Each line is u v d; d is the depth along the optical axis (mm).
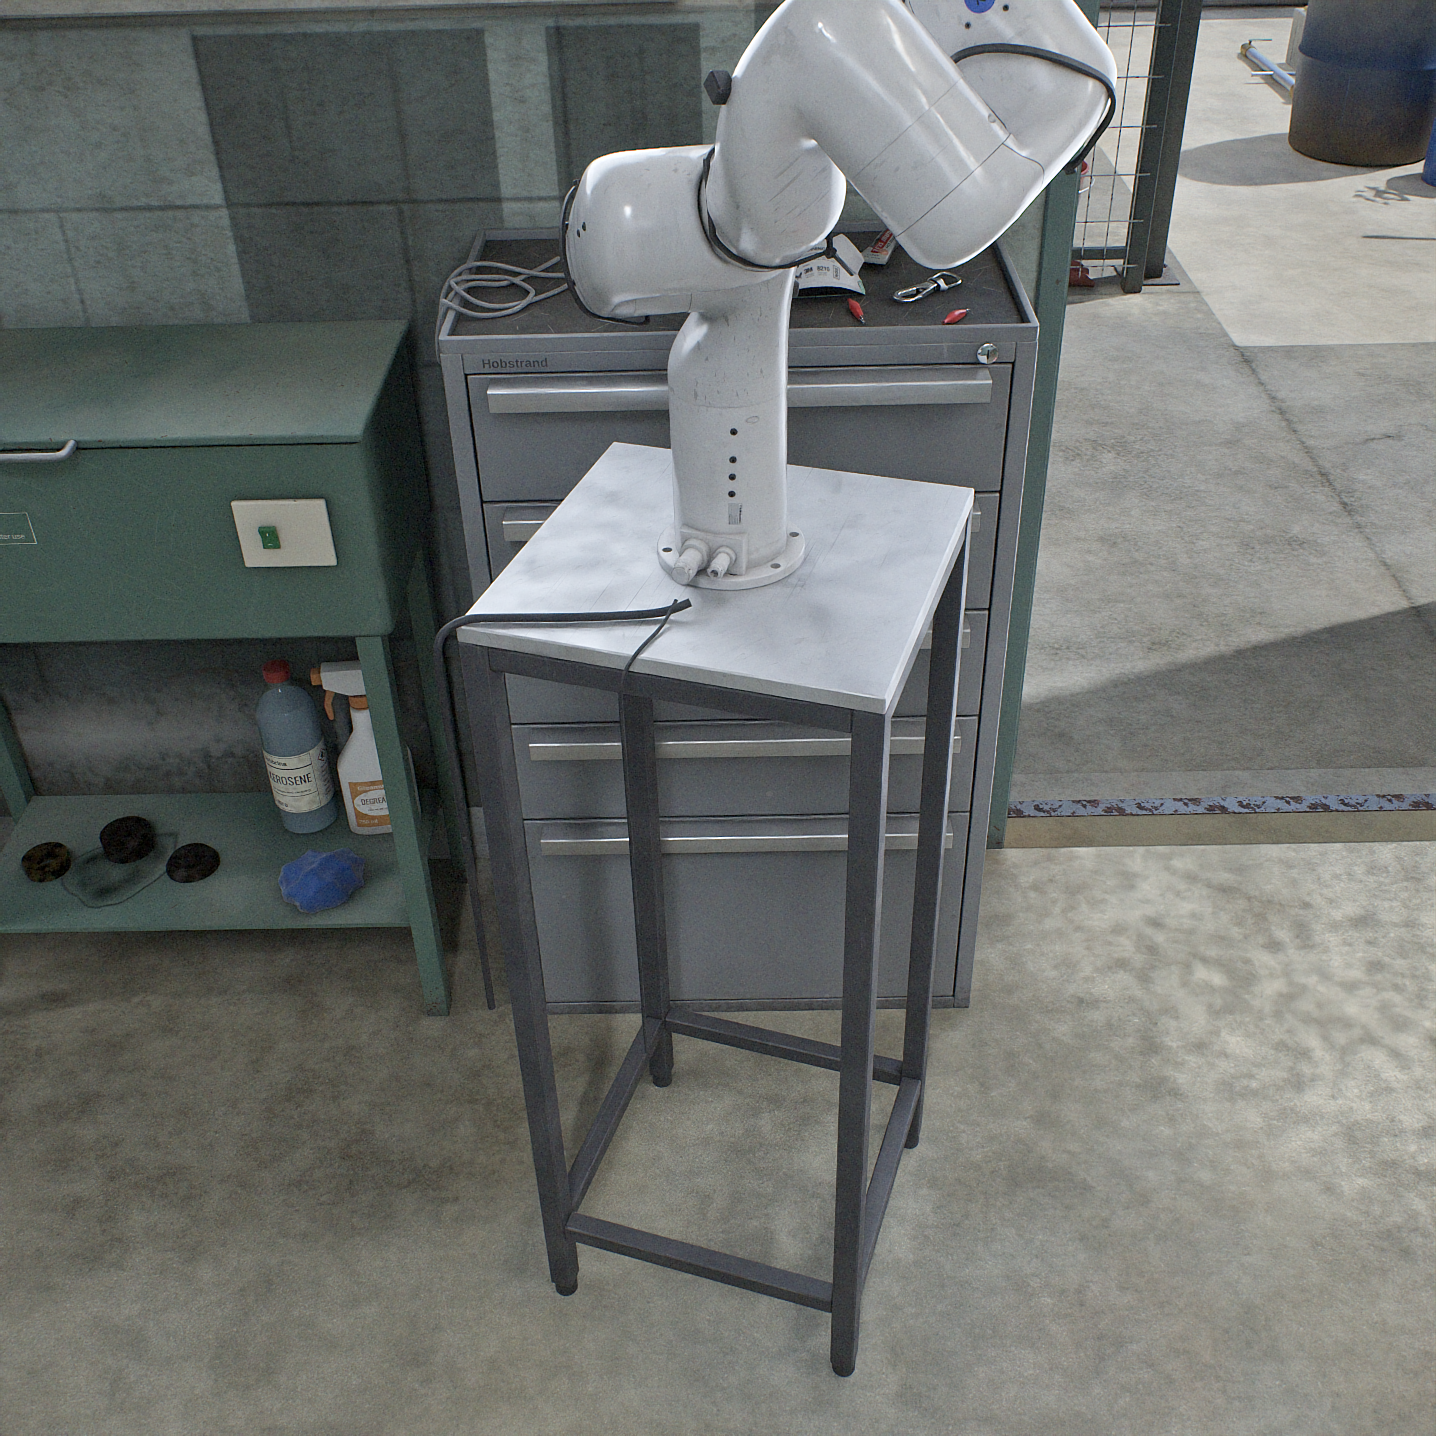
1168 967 2167
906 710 1819
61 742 2256
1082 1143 1927
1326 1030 2067
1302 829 2398
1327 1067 2016
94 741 2255
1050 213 1801
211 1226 1858
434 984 2087
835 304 1626
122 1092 2029
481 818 2340
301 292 1863
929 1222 1839
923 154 852
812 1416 1648
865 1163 1483
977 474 1638
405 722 2241
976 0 897
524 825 1923
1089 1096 1986
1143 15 6859
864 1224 1555
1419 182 4908
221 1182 1910
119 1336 1743
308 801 2147
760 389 1193
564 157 1769
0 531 1671
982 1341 1713
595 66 1711
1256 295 4173
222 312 1878
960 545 1393
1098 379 3760
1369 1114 1953
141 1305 1774
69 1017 2139
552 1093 1581
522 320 1611
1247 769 2522
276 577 1707
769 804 1903
